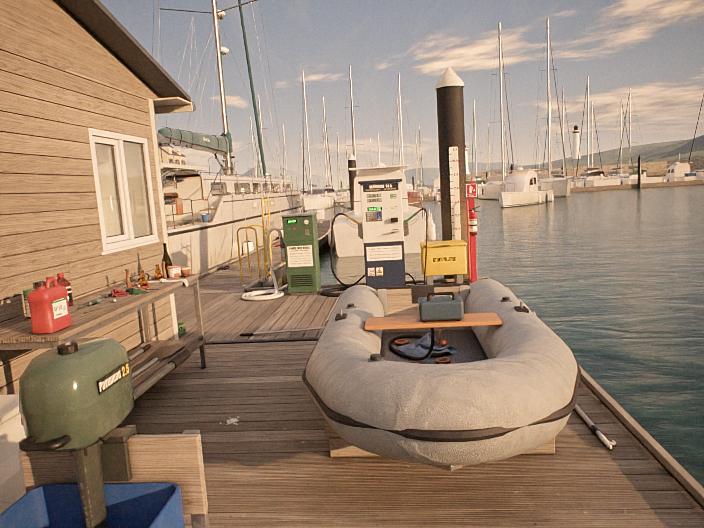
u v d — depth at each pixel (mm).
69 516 1740
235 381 4415
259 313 6883
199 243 11551
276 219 18751
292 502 2640
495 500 2551
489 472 2799
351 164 26276
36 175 3560
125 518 1724
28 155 3492
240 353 5192
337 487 2749
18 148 3402
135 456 1714
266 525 2471
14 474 2418
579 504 2479
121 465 1697
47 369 1445
